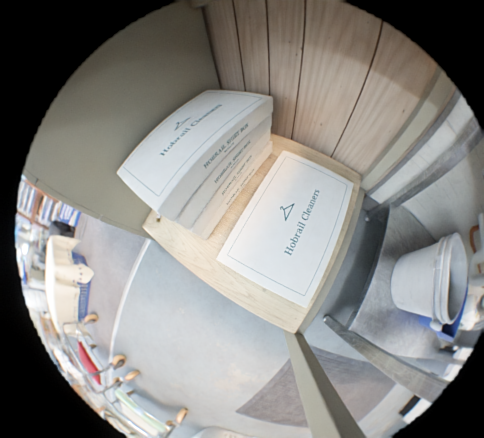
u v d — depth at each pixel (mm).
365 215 608
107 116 137
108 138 178
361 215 609
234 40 174
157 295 555
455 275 148
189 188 240
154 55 104
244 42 180
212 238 408
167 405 331
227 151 274
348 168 453
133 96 162
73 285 401
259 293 362
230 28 123
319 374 154
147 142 254
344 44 96
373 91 179
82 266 466
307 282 312
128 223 369
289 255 331
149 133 284
